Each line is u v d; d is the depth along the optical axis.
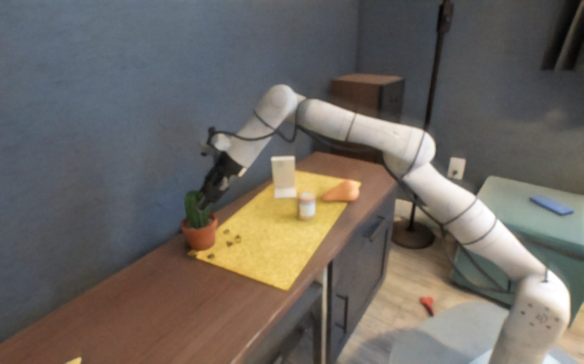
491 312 1.001
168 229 1.010
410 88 1.698
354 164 1.282
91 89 0.737
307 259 0.775
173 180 0.982
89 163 0.772
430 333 0.943
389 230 1.302
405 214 1.997
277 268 0.751
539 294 0.634
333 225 0.906
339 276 0.938
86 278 0.832
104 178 0.809
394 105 1.320
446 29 1.344
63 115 0.704
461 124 1.622
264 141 0.741
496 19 1.379
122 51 0.773
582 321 1.297
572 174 1.435
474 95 1.538
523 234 1.201
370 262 1.209
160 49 0.850
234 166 0.737
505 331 0.714
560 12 1.201
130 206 0.886
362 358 1.194
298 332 0.843
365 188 1.097
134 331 0.615
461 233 0.684
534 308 0.637
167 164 0.951
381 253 1.315
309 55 1.420
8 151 0.641
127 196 0.871
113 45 0.754
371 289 1.320
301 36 1.340
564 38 1.237
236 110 1.132
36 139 0.674
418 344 0.913
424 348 0.901
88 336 0.609
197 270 0.762
